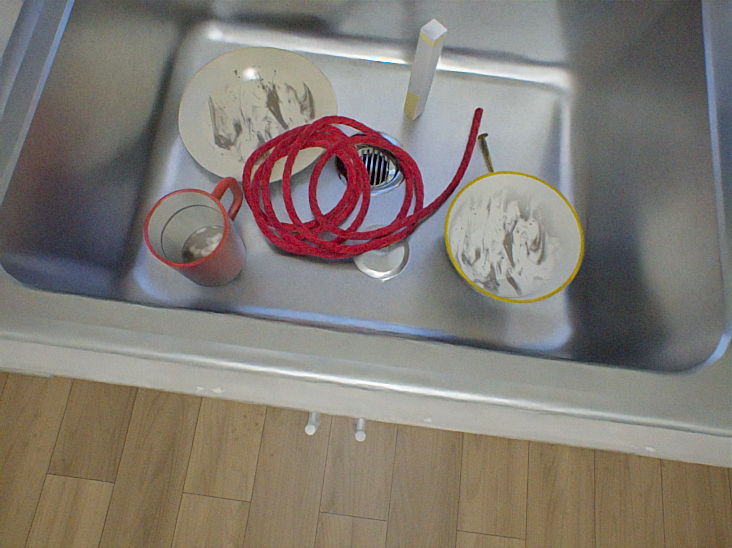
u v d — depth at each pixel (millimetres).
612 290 448
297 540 1087
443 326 493
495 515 1112
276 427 1153
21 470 1111
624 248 440
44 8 367
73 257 406
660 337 373
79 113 394
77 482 1107
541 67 562
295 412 1163
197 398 1166
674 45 414
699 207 356
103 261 452
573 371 303
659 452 293
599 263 477
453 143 551
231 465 1126
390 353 303
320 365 298
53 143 368
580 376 302
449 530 1101
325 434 1151
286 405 295
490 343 485
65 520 1085
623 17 478
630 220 437
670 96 408
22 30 359
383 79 572
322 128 522
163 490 1108
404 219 496
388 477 1129
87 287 411
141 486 1109
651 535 1110
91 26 396
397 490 1121
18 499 1095
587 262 494
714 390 302
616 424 297
